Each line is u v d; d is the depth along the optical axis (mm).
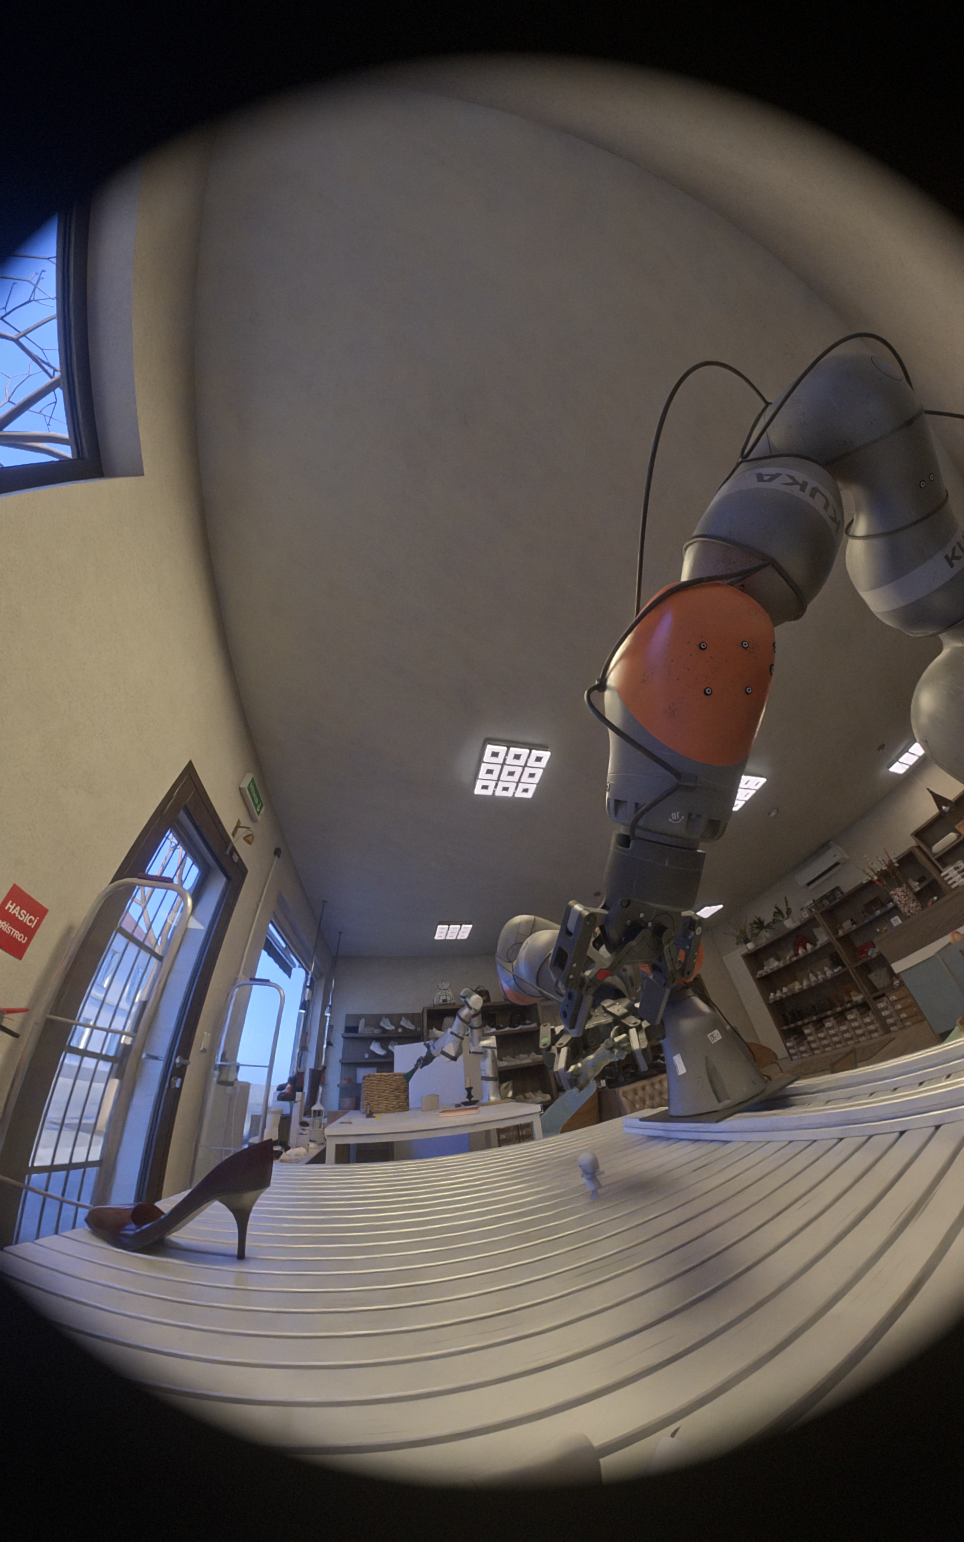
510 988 741
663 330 860
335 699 1824
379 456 1102
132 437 653
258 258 555
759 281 693
